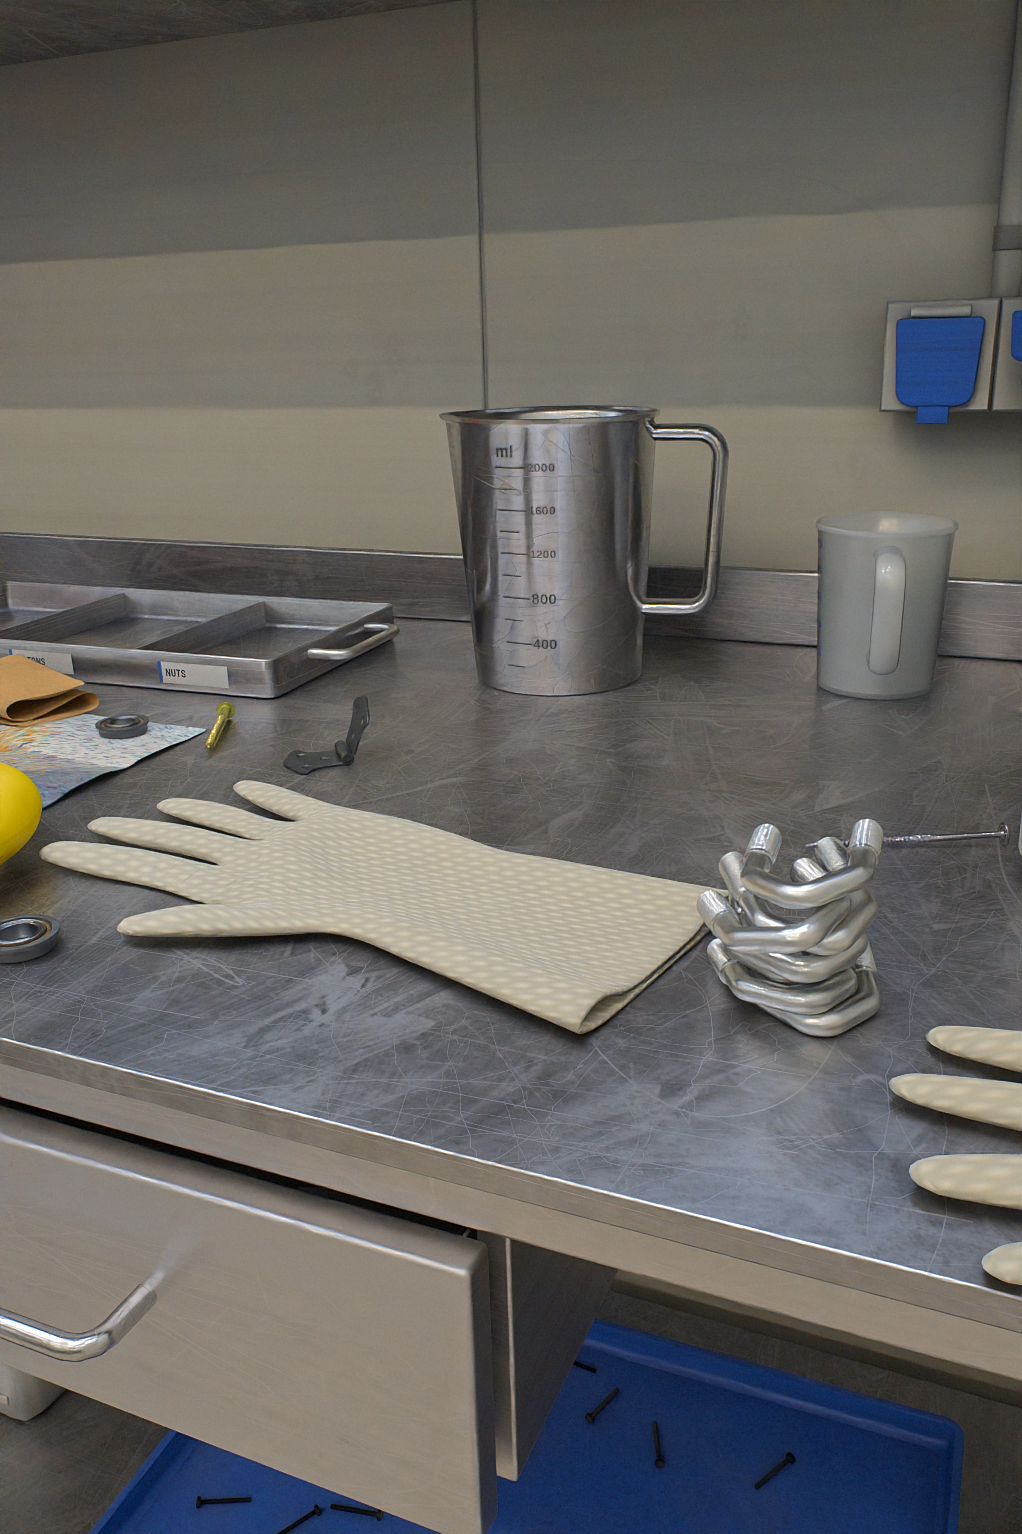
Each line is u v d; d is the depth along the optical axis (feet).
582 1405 3.476
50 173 3.903
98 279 3.956
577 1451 3.334
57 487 4.287
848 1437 3.354
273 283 3.716
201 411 3.958
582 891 1.795
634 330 3.334
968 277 2.979
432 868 1.903
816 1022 1.455
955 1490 3.113
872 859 1.460
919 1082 1.322
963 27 2.825
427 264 3.506
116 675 3.036
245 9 3.261
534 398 3.505
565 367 3.441
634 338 3.341
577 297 3.367
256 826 2.069
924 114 2.909
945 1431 3.309
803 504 3.301
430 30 3.300
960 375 2.852
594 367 3.409
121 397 4.063
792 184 3.068
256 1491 3.244
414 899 1.807
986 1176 1.168
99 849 1.977
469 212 3.412
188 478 4.058
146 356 3.975
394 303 3.582
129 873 1.930
